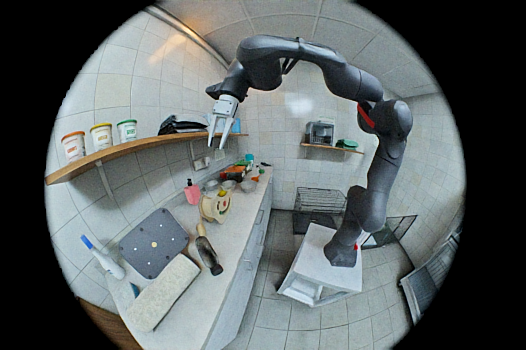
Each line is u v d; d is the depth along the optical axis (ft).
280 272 3.036
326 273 1.110
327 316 1.234
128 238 0.479
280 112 4.087
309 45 0.246
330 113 3.440
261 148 5.113
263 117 4.381
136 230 0.571
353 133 3.449
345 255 1.090
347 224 1.093
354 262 1.082
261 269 3.208
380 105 0.342
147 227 0.671
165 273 0.568
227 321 0.752
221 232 1.461
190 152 2.399
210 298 0.627
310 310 1.601
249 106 4.257
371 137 3.113
